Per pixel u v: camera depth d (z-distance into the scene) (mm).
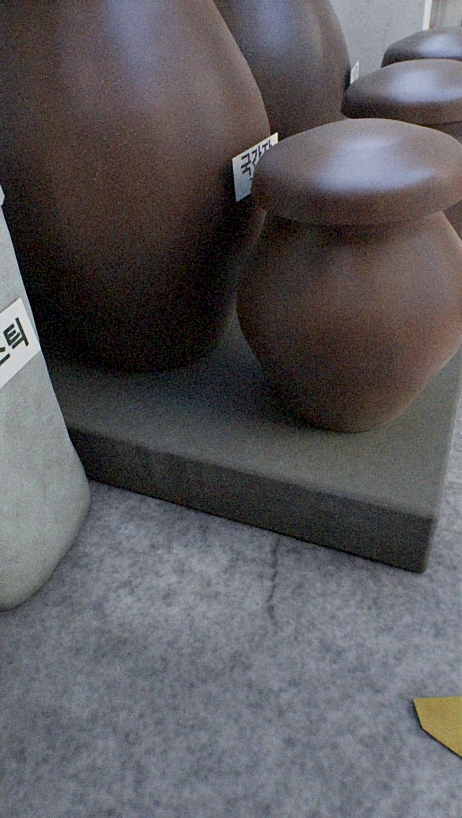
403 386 599
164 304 722
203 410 769
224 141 622
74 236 623
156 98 570
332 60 997
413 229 535
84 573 721
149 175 591
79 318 760
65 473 706
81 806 520
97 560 735
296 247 561
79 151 572
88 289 687
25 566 658
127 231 619
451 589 653
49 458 671
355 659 601
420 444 678
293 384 629
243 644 626
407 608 640
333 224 500
